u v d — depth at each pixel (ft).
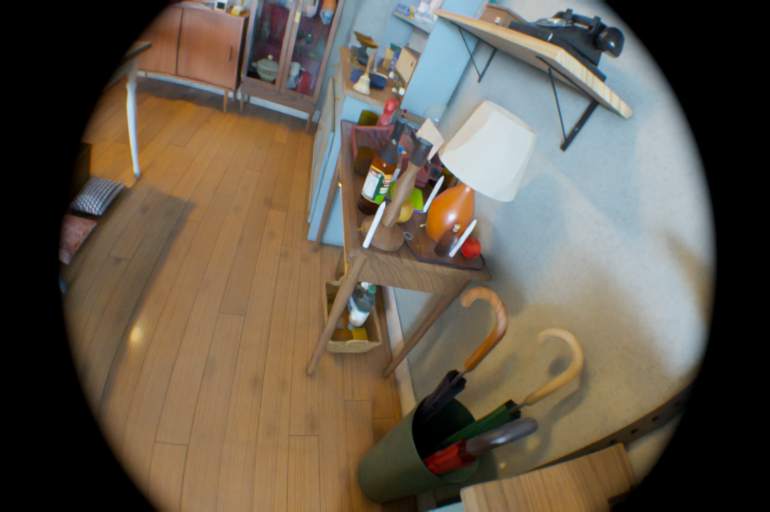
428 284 2.916
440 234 2.778
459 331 3.292
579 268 2.076
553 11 2.561
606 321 1.820
